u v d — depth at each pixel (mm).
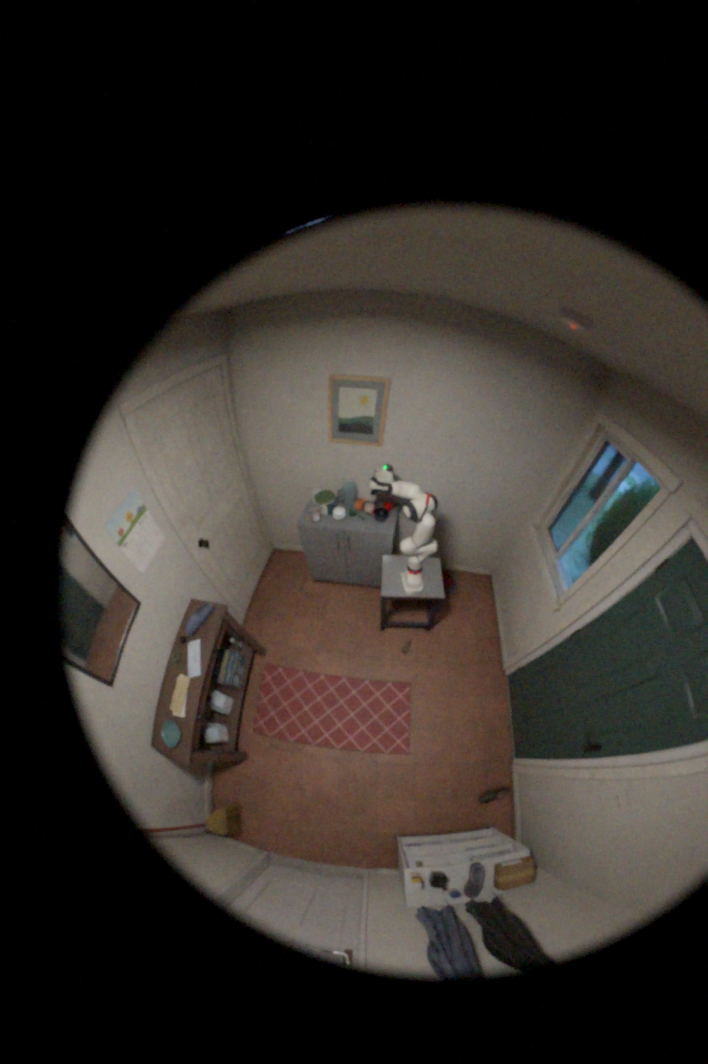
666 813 521
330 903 643
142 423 430
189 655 990
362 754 1659
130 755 412
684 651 736
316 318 785
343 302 735
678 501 784
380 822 1373
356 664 2060
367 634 2239
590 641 1345
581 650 1423
